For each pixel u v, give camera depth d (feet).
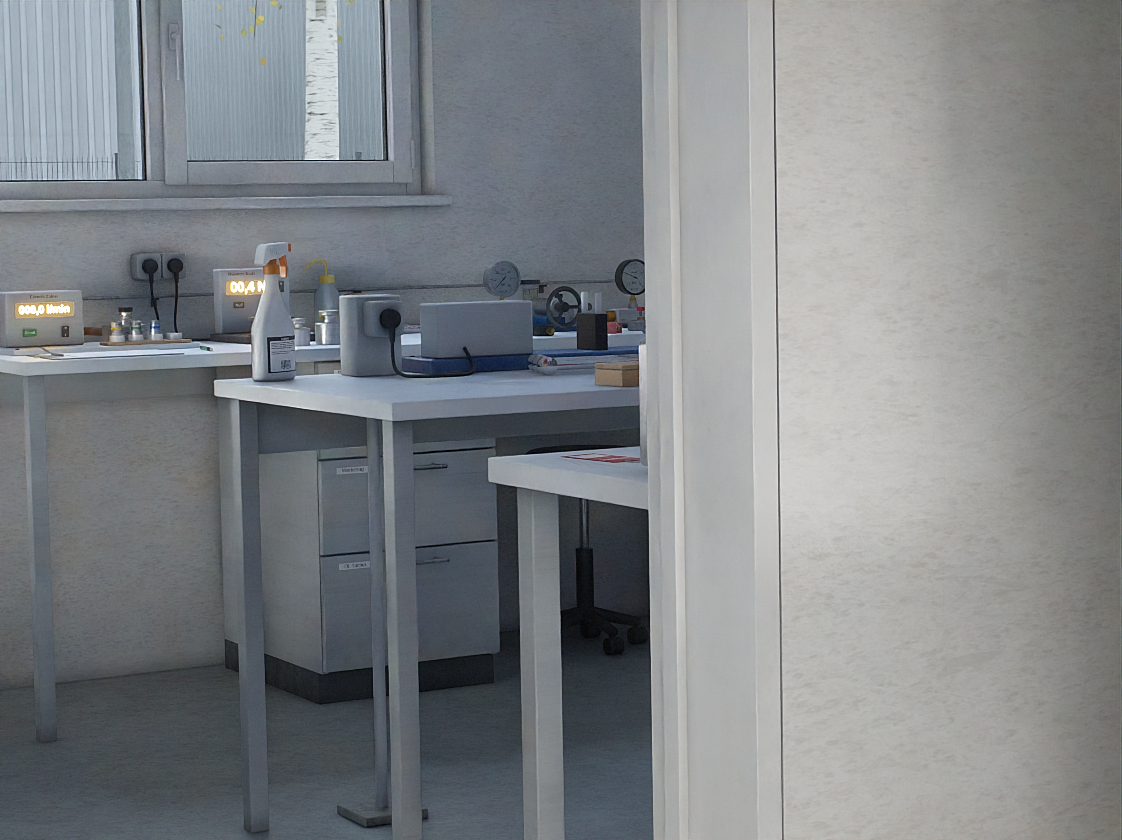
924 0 8.162
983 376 8.390
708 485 8.167
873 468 8.175
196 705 20.024
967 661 8.432
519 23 23.033
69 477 21.077
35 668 18.691
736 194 7.925
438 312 15.862
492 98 22.937
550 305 21.385
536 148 23.209
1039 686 8.606
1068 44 8.491
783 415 7.975
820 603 8.098
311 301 22.127
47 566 18.613
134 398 21.332
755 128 7.849
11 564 20.865
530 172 23.192
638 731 18.687
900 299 8.188
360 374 15.750
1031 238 8.461
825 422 8.062
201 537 21.729
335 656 19.853
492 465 10.195
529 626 10.131
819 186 7.991
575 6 23.329
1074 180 8.543
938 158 8.233
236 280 20.938
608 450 10.440
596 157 23.550
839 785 8.184
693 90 8.110
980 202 8.336
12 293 19.521
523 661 10.194
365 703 19.976
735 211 7.935
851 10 8.013
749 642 8.008
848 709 8.184
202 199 21.365
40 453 18.530
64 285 20.949
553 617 10.139
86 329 20.733
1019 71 8.388
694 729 8.329
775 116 7.891
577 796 16.619
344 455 19.782
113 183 21.405
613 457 10.103
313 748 18.297
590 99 23.476
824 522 8.085
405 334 21.633
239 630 15.749
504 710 19.584
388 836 15.631
